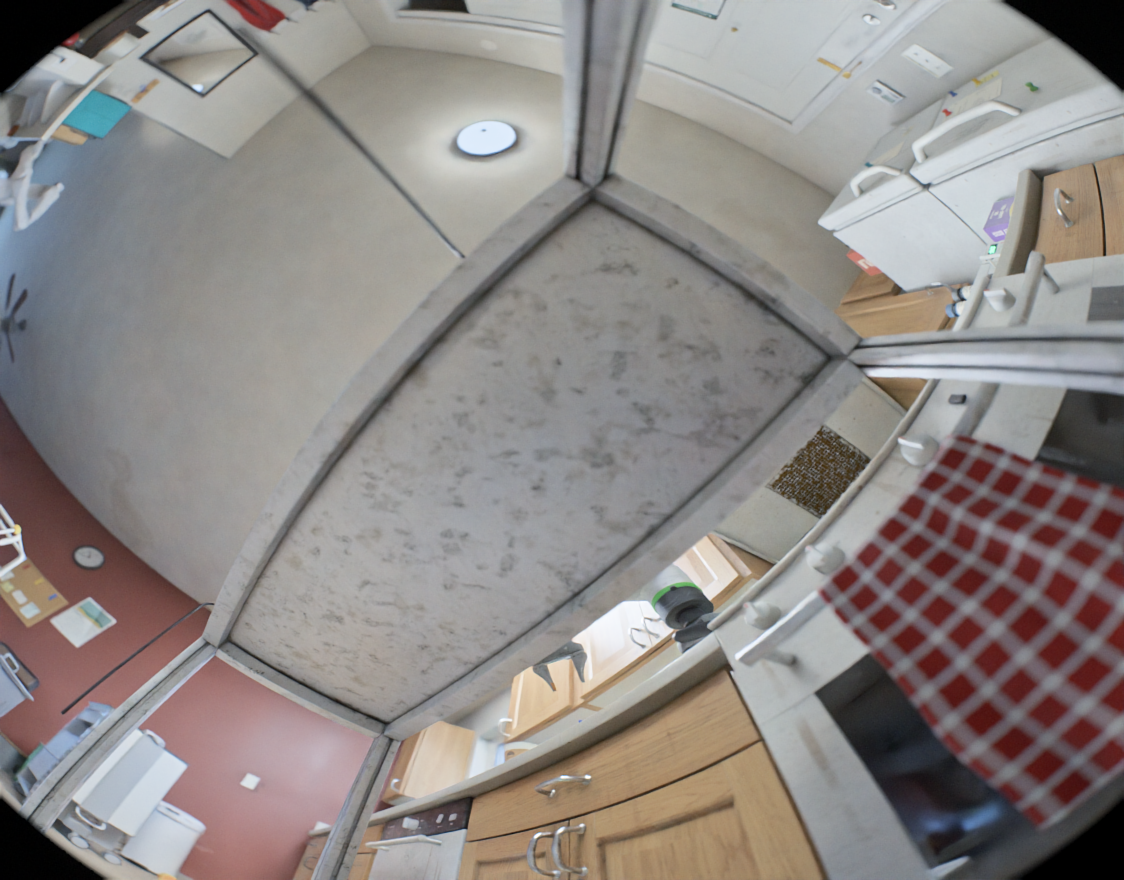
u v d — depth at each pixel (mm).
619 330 447
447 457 480
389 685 575
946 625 189
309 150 1603
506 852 353
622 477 485
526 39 1162
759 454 440
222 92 975
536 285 435
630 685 1104
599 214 414
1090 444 280
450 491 490
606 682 1110
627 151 1652
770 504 1232
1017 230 341
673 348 451
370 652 556
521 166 1680
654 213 379
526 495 491
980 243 637
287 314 1856
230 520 2134
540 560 511
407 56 1404
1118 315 184
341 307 1855
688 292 435
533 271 431
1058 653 97
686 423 470
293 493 453
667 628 1087
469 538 504
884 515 394
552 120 1600
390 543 507
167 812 493
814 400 425
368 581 522
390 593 526
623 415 469
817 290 1821
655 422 470
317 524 503
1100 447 281
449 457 480
